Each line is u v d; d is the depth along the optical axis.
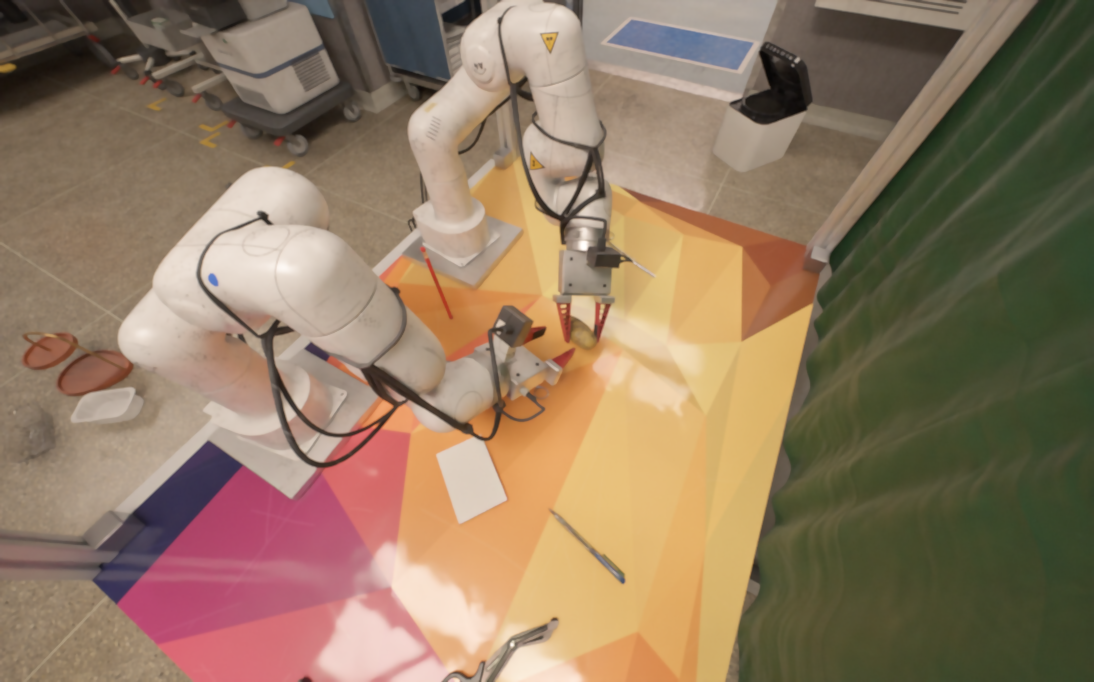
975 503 0.267
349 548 0.551
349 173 2.275
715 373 0.700
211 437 0.623
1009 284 0.325
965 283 0.391
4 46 2.574
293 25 2.073
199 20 1.899
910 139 0.622
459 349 0.730
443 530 0.563
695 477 0.602
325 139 2.470
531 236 0.895
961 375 0.351
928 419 0.359
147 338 0.397
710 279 0.821
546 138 0.537
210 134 2.509
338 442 0.617
